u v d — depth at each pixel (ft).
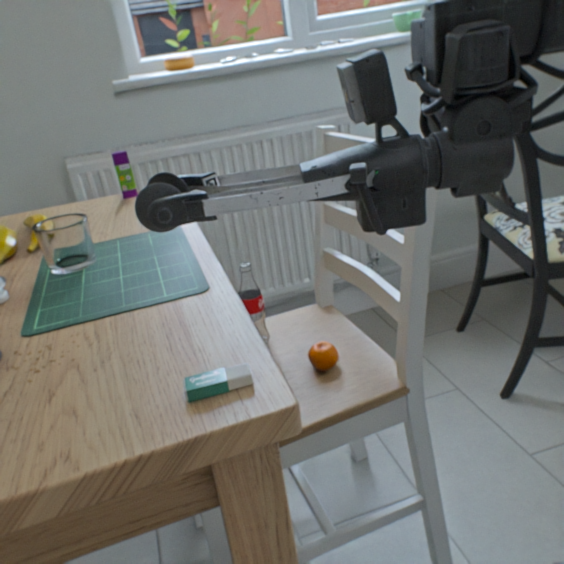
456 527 4.057
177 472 1.466
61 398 1.710
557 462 4.485
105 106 5.509
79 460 1.438
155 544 4.284
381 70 1.324
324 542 3.313
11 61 5.167
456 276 7.398
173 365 1.788
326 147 3.703
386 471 4.614
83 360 1.902
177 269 2.529
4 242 2.991
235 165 5.800
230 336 1.907
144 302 2.247
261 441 1.514
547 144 7.177
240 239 6.092
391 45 6.149
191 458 1.465
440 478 4.478
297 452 3.016
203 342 1.896
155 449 1.433
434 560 3.750
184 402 1.597
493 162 1.442
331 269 3.923
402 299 3.008
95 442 1.494
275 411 1.503
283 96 5.981
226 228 6.001
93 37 5.289
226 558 3.035
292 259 6.381
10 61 5.165
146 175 5.593
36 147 5.455
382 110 1.358
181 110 5.724
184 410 1.563
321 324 3.890
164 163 5.605
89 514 1.583
